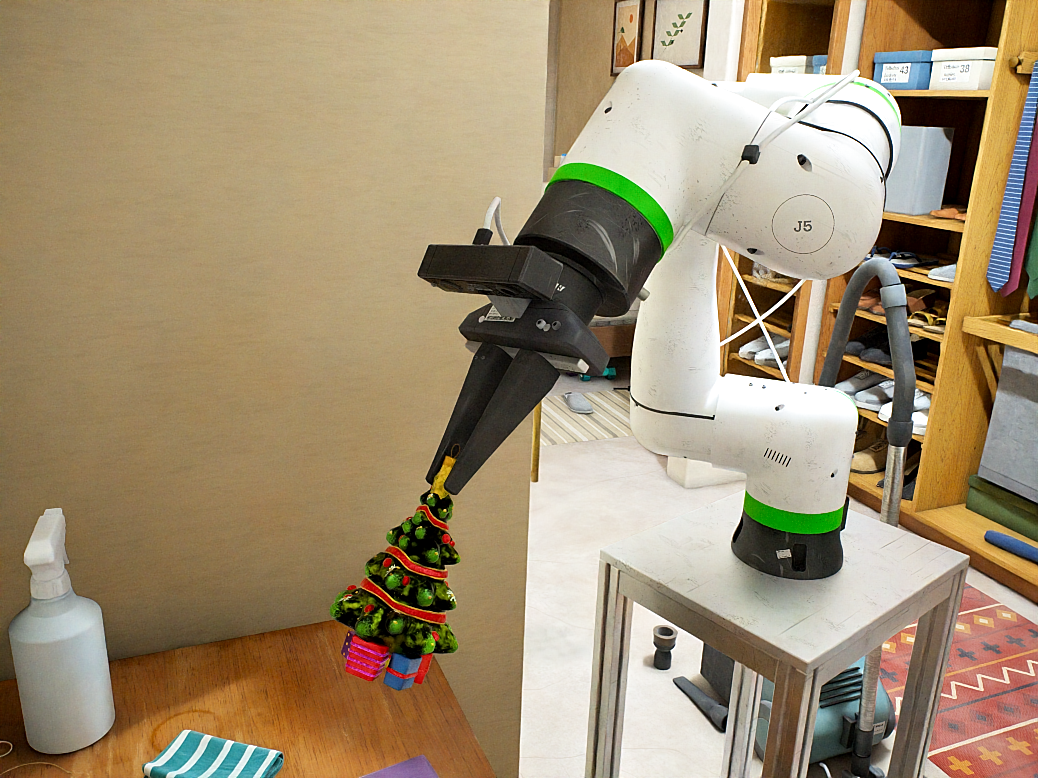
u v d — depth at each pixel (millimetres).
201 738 801
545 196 648
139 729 833
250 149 884
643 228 626
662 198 631
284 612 1054
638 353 1215
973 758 2047
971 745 2089
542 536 3037
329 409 998
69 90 810
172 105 846
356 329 981
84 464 916
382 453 1039
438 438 1060
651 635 2490
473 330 661
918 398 3204
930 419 2978
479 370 636
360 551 1067
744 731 1634
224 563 1006
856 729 1915
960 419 3023
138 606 984
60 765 786
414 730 843
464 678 1184
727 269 3175
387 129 928
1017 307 2960
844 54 3120
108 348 890
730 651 1117
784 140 630
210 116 861
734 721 1649
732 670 2141
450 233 988
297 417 986
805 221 624
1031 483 2828
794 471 1171
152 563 975
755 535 1231
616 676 1315
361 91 906
